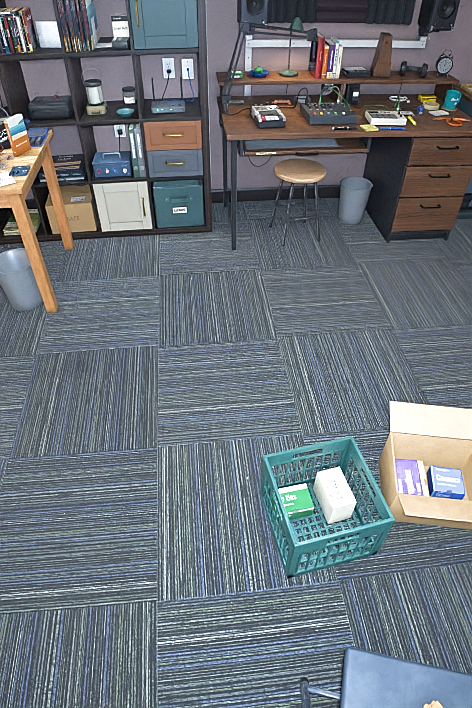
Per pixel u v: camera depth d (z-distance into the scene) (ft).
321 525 5.612
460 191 9.393
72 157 9.752
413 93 10.107
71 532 5.515
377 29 9.156
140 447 6.387
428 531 5.552
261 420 6.731
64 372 7.365
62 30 7.511
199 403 6.945
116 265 9.473
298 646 4.675
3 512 5.677
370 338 7.980
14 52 7.720
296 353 7.707
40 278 7.868
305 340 7.931
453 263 9.640
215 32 8.919
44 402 6.928
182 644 4.681
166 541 5.457
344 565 5.268
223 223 10.693
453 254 9.885
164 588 5.076
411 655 4.605
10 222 10.223
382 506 4.894
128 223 10.064
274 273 9.307
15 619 4.811
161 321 8.251
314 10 8.745
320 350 7.762
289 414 6.812
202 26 7.660
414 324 8.249
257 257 9.719
